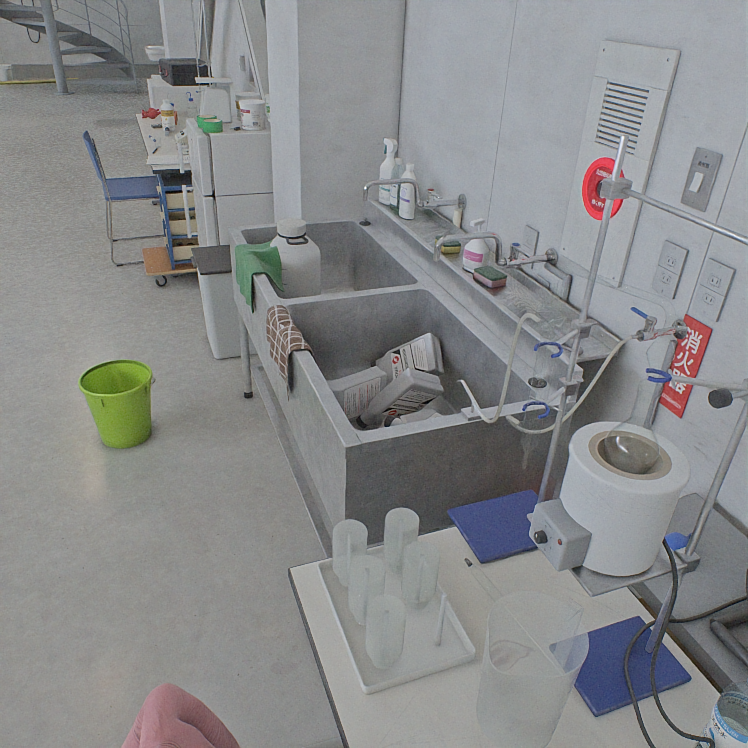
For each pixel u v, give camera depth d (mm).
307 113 2729
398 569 1267
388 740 985
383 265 2547
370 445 1462
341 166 2895
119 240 4787
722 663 1132
